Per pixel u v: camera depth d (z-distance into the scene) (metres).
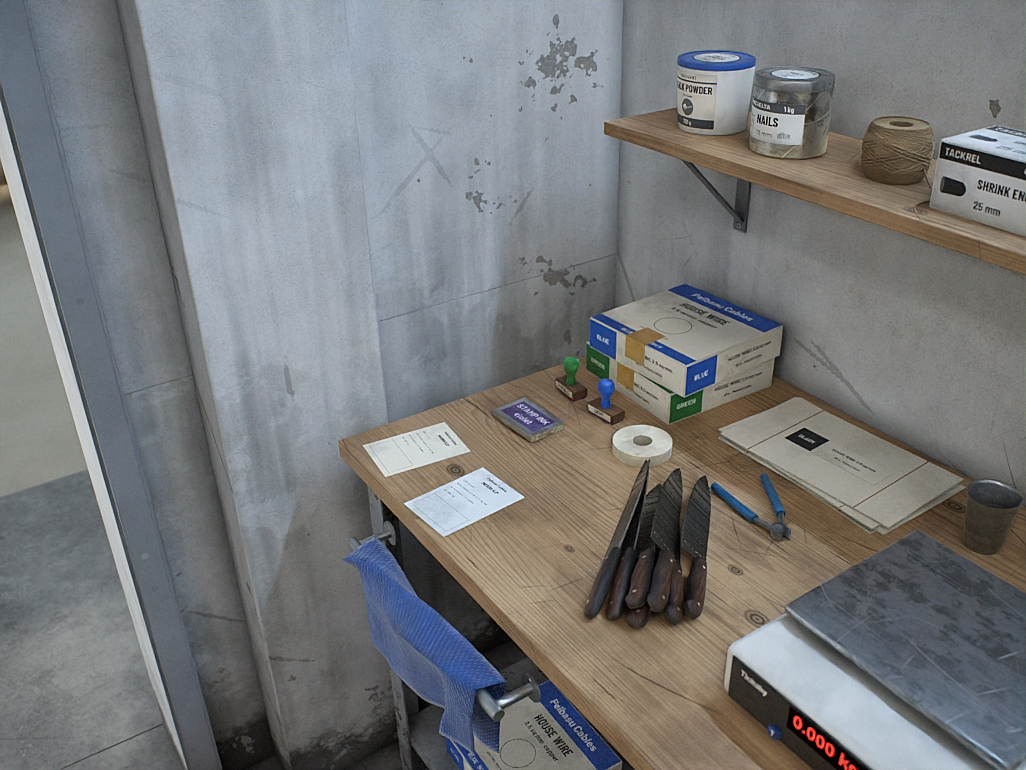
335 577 1.833
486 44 1.696
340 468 1.737
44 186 1.308
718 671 1.141
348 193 1.531
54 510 2.911
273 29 1.363
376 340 1.671
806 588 1.264
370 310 1.640
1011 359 1.358
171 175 1.365
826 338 1.640
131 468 1.547
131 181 1.452
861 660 1.006
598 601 1.215
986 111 1.282
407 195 1.729
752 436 1.563
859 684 1.006
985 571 1.121
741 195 1.705
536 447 1.578
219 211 1.425
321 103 1.446
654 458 1.514
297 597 1.800
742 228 1.726
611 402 1.699
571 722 1.835
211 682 1.919
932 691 0.965
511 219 1.879
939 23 1.301
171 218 1.427
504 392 1.739
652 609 1.188
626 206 1.993
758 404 1.681
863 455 1.507
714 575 1.291
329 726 1.984
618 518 1.406
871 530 1.362
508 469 1.524
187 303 1.502
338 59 1.434
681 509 1.421
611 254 2.063
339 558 1.820
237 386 1.557
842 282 1.576
